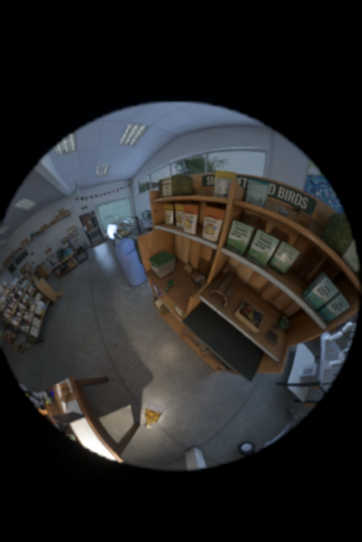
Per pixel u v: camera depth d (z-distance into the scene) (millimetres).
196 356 1158
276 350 334
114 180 2764
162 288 948
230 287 581
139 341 1308
